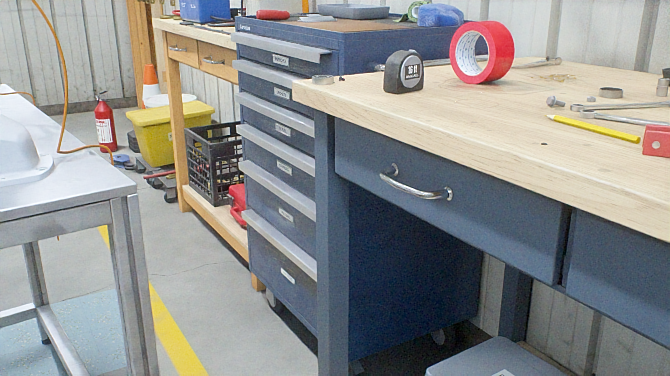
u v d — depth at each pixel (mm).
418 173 906
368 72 1342
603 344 1427
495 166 716
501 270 1682
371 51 1330
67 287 2235
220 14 2341
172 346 1881
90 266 2393
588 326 1456
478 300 1790
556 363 1530
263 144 1677
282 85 1506
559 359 1555
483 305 1777
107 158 3775
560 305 1520
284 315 2047
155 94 3863
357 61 1319
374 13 1749
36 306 1834
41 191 845
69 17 4753
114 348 1870
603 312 662
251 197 1926
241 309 2085
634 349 1357
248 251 2042
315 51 1336
